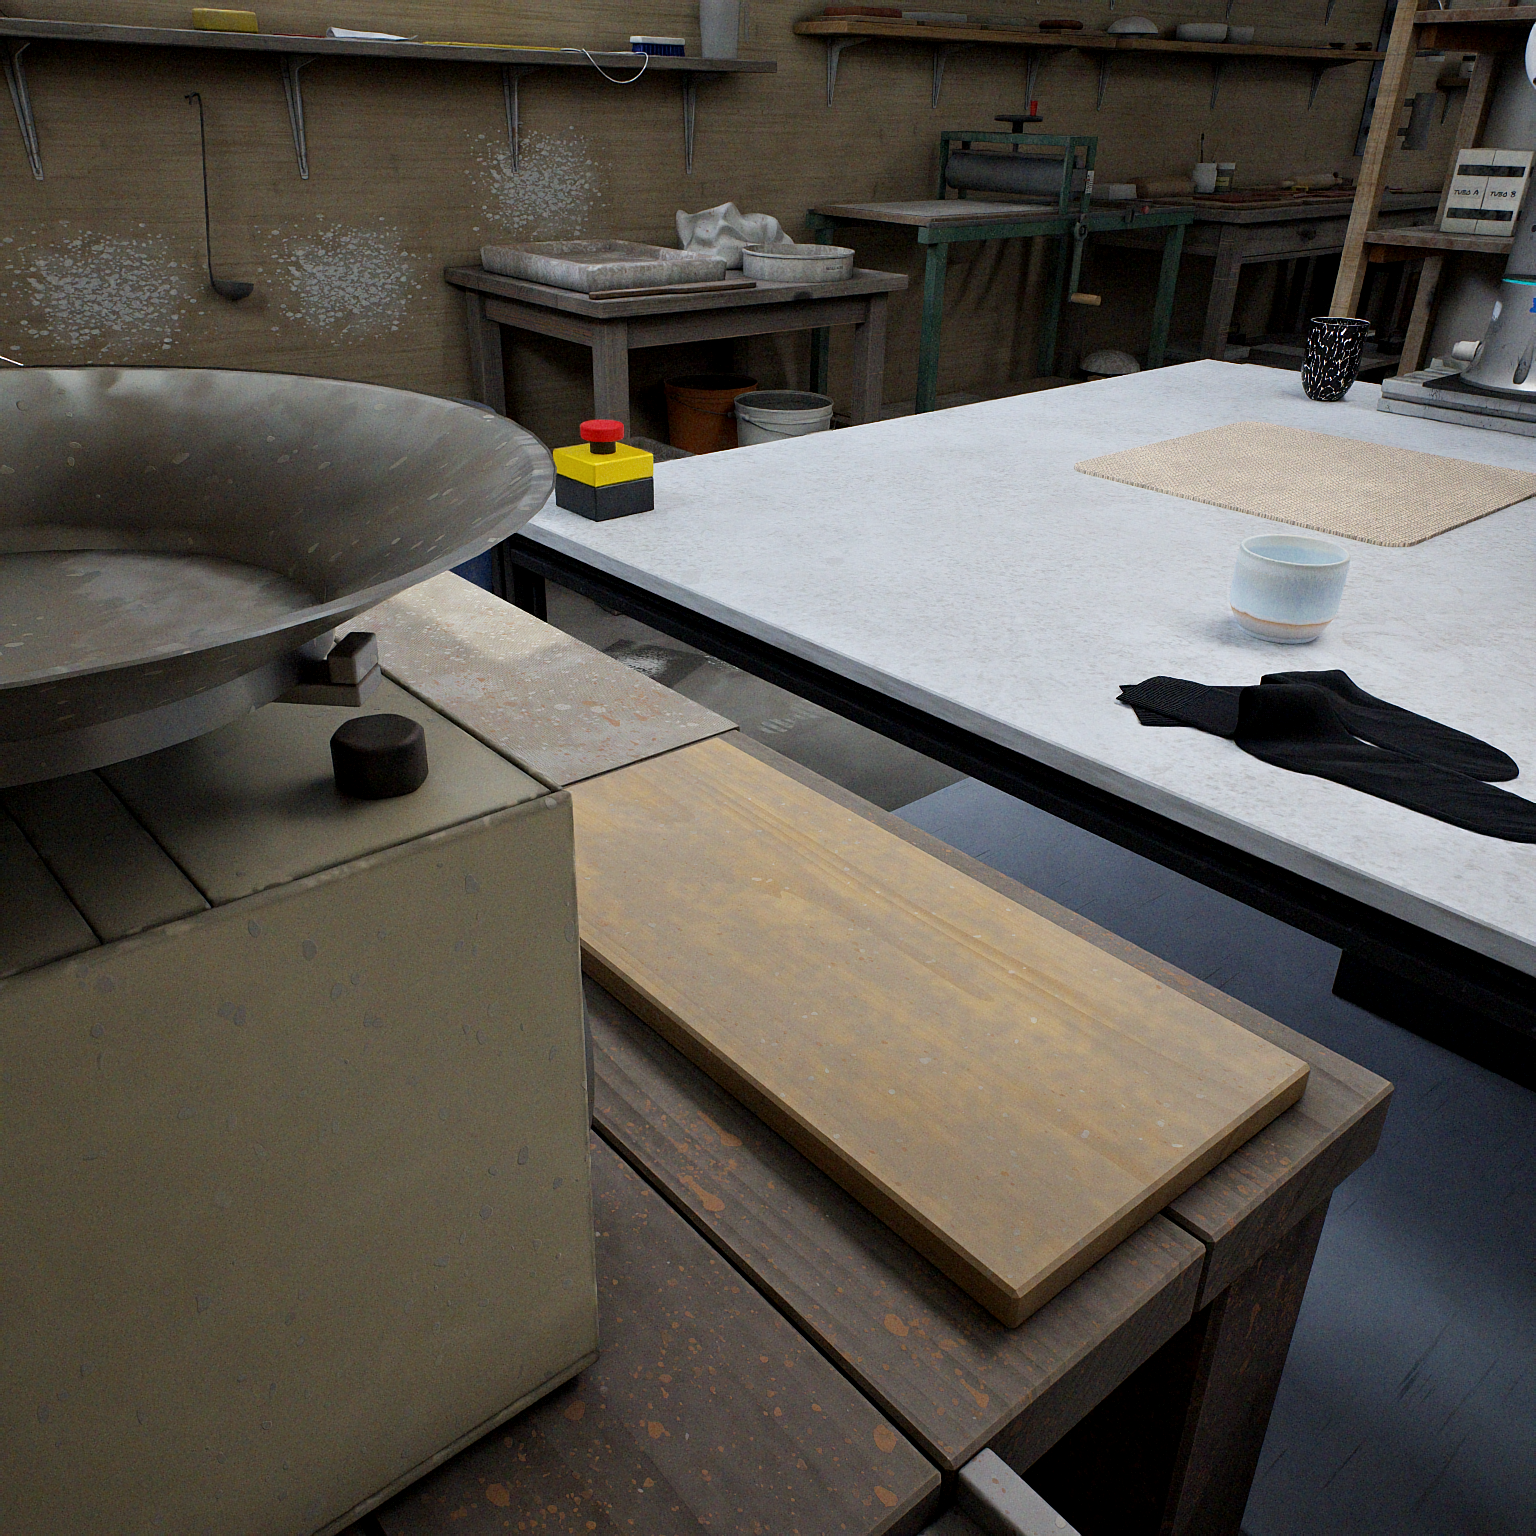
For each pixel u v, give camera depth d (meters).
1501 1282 1.176
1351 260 2.748
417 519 0.354
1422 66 5.947
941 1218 0.471
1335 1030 1.485
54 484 0.402
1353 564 1.153
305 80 2.989
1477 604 1.066
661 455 3.670
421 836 0.313
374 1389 0.365
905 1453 0.410
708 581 1.077
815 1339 0.448
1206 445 1.526
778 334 4.121
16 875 0.293
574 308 2.953
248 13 2.753
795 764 0.827
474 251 3.384
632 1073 0.563
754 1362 0.437
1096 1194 0.483
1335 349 1.733
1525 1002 0.663
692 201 3.748
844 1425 0.418
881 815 0.770
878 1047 0.554
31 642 0.333
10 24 2.458
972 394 4.463
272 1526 0.359
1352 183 5.571
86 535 0.399
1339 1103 0.558
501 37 3.238
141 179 2.852
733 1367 0.435
